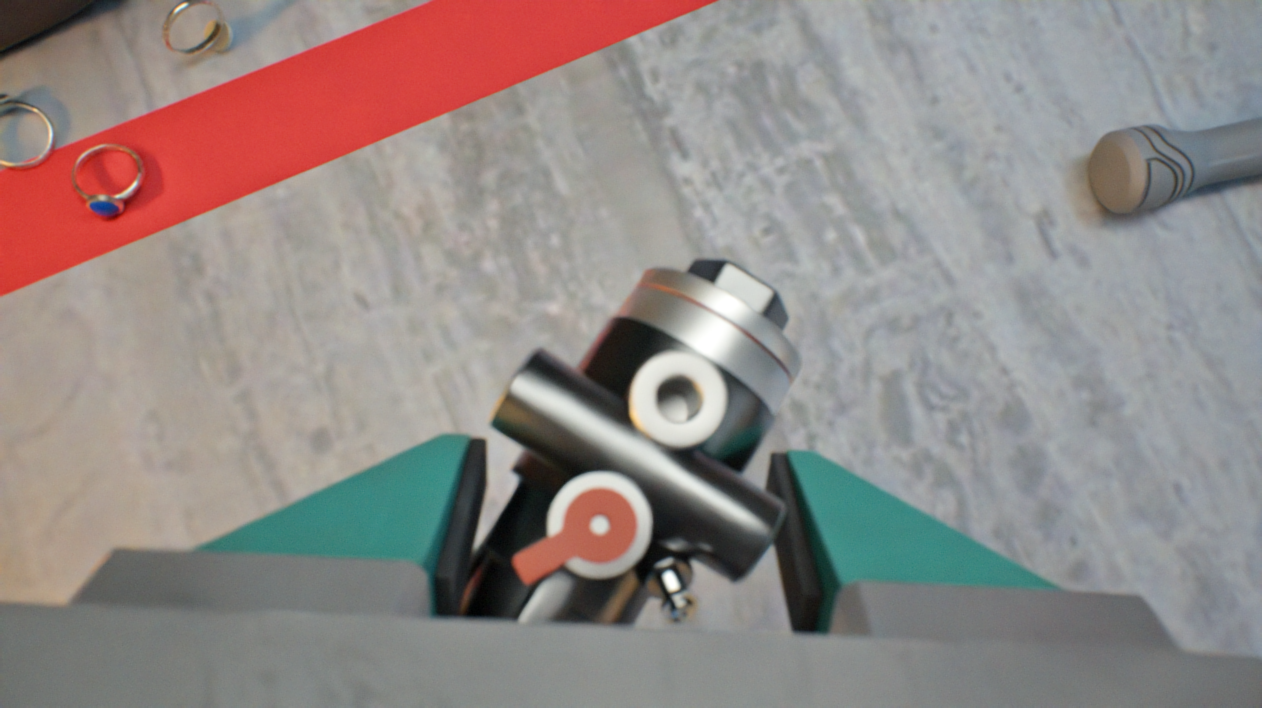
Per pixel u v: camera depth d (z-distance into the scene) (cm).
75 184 26.9
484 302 27.6
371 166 28.1
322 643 6.2
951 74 29.6
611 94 28.9
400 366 27.1
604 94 28.9
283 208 27.7
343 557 8.4
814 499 10.5
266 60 28.5
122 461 26.3
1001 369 28.1
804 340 27.9
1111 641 8.0
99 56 28.2
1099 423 28.0
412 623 6.4
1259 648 27.1
